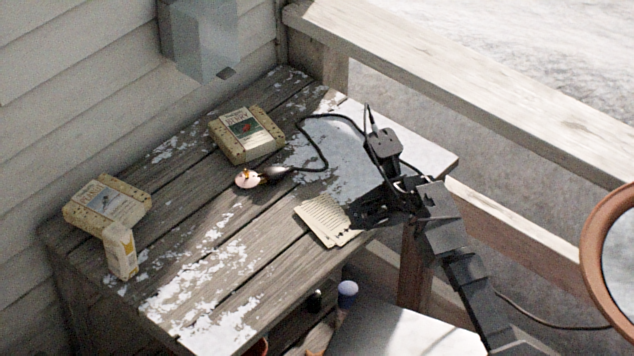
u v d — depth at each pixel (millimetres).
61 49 1648
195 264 1713
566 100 1820
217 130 1921
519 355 1300
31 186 1741
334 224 1775
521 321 2335
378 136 1487
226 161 1905
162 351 2334
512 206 2343
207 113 2011
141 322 1712
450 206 1393
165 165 1896
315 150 1927
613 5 3100
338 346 1810
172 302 1652
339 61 2129
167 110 1947
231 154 1881
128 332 2178
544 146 1742
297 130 1971
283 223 1785
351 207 1483
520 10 2987
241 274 1696
